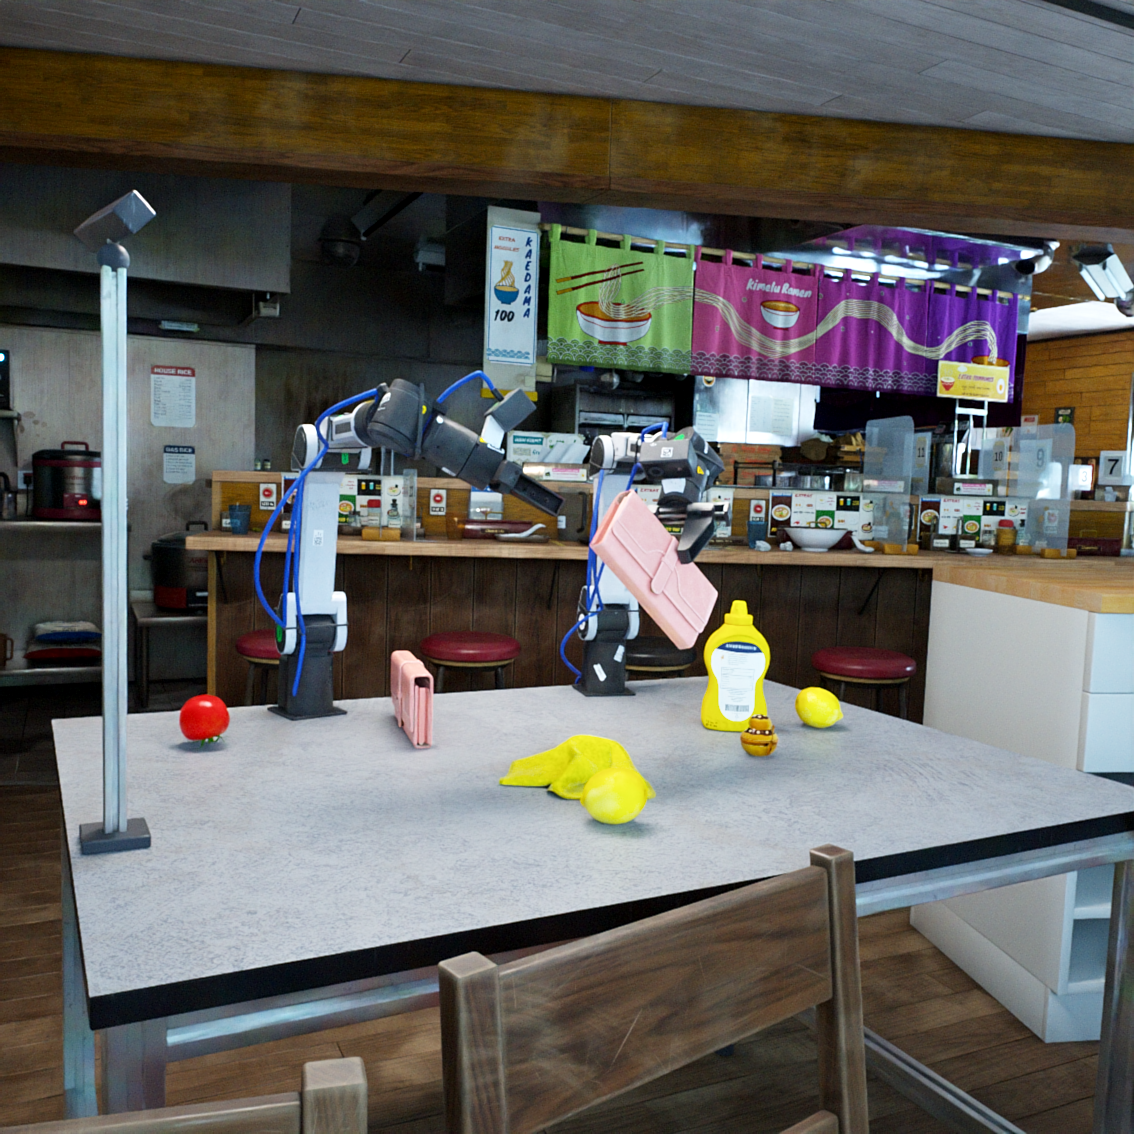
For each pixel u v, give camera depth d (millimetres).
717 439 8396
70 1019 1491
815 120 3944
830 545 3525
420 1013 2177
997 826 1157
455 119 3767
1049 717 2157
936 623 2617
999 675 2339
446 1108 659
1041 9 3020
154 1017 738
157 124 3633
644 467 1383
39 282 5611
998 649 2345
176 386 5304
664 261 4990
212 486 3539
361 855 1002
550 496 1303
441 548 3260
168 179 4584
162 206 4584
